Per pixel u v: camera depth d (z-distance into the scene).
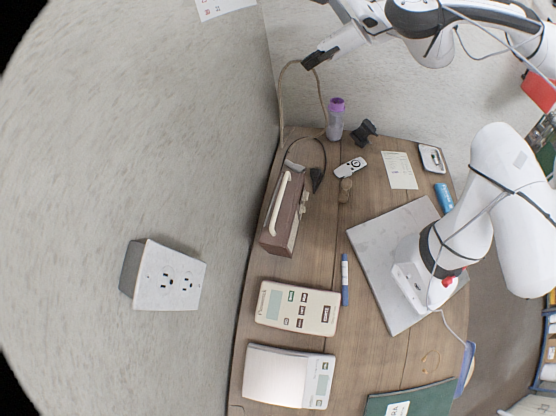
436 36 0.127
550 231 0.068
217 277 0.352
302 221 0.519
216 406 0.277
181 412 0.159
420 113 0.548
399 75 0.441
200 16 0.148
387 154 0.604
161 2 0.077
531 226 0.092
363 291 0.428
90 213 0.095
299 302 0.386
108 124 0.098
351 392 0.314
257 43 0.353
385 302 0.398
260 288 0.410
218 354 0.336
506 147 0.126
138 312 0.147
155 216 0.186
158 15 0.087
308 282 0.449
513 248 0.113
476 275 1.021
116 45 0.065
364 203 0.530
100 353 0.075
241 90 0.348
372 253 0.453
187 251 0.255
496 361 0.633
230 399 0.312
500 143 0.134
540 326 0.561
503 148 0.130
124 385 0.085
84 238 0.088
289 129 0.682
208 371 0.282
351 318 0.402
